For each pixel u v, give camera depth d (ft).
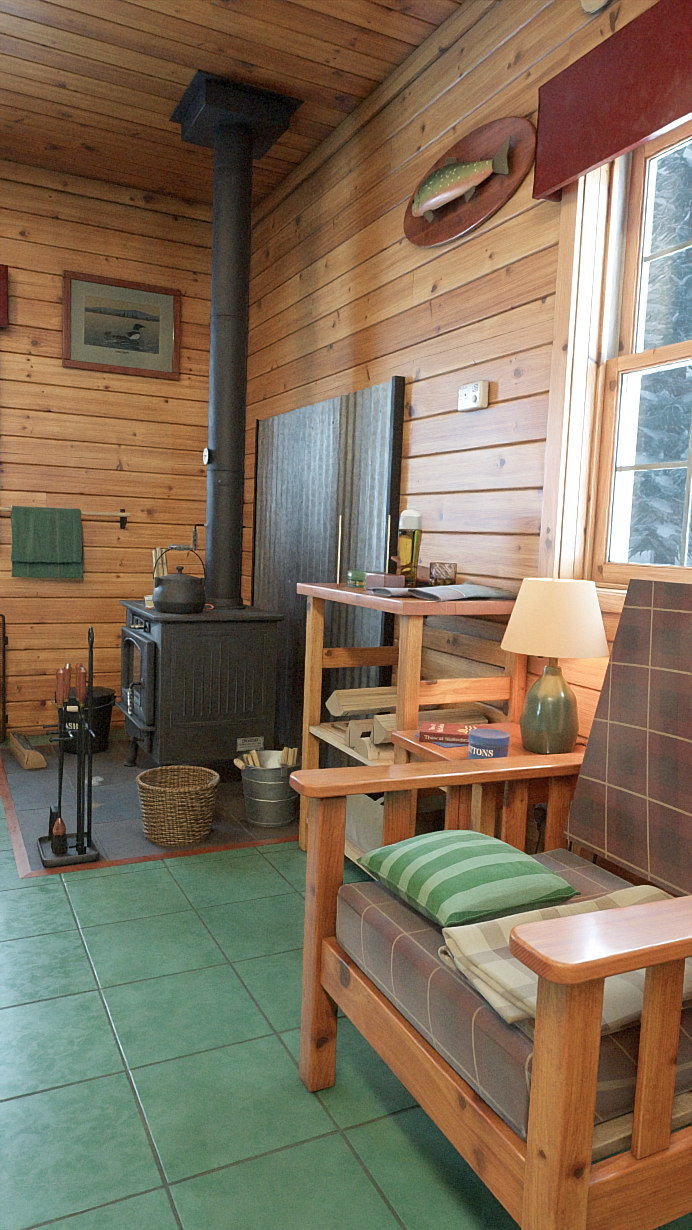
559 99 6.783
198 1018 5.908
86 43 9.378
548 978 2.924
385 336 10.041
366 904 4.709
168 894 7.889
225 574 11.109
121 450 13.748
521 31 7.665
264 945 6.989
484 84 8.187
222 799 10.693
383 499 9.941
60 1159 4.546
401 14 8.632
